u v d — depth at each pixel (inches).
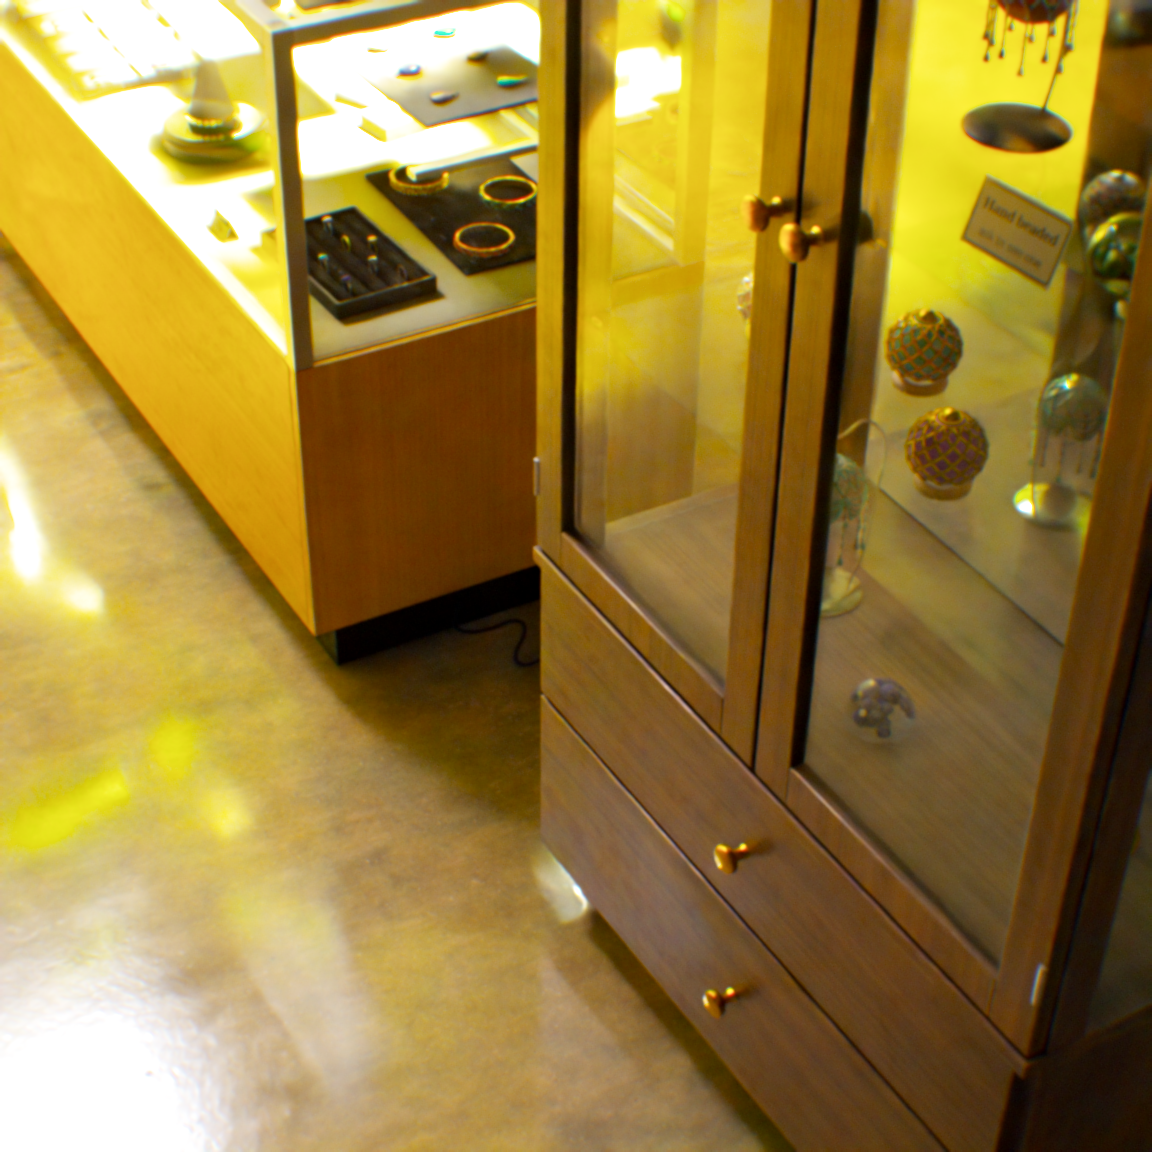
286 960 101.08
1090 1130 76.20
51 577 122.95
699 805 86.33
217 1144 92.75
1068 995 69.70
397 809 109.00
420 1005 99.12
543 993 99.80
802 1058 85.39
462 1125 93.85
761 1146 93.18
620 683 89.16
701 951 90.50
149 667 117.07
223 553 124.89
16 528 126.45
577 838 98.27
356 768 111.26
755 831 82.82
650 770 89.28
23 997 98.91
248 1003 98.99
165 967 100.57
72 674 116.51
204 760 111.51
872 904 76.60
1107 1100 75.50
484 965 101.07
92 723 113.52
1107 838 65.37
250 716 114.17
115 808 108.66
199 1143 92.76
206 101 119.18
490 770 111.31
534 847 107.10
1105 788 64.05
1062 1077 72.76
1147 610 59.85
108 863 105.69
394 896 104.39
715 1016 88.82
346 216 113.92
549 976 100.61
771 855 82.29
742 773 82.08
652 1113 94.52
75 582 122.63
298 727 113.58
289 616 120.60
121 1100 94.46
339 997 99.39
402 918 103.29
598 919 103.44
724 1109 94.73
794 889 81.52
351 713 114.49
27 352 141.12
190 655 117.90
